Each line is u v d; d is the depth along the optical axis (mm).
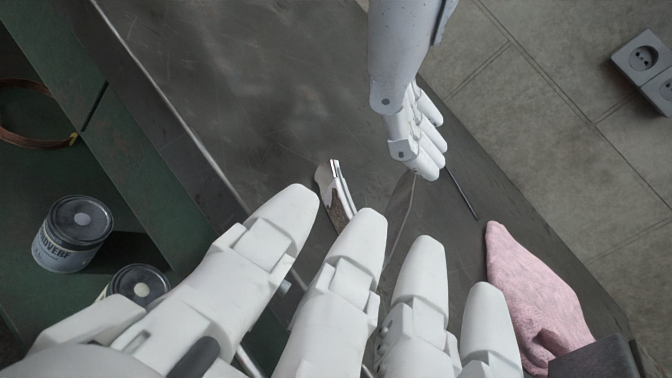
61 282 830
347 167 433
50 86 436
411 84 265
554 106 814
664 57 683
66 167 989
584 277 784
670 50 679
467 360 98
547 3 783
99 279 882
